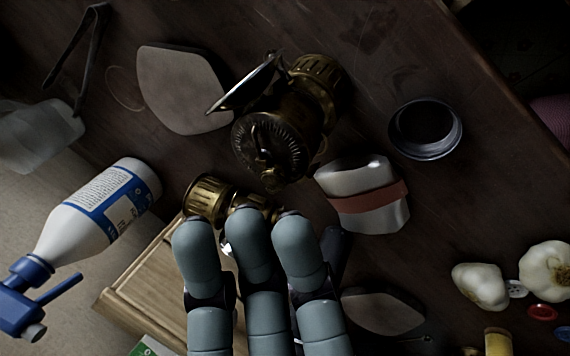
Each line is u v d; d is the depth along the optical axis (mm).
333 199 286
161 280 354
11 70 402
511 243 277
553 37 294
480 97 214
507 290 280
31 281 313
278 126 174
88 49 327
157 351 360
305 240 94
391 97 237
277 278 107
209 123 301
